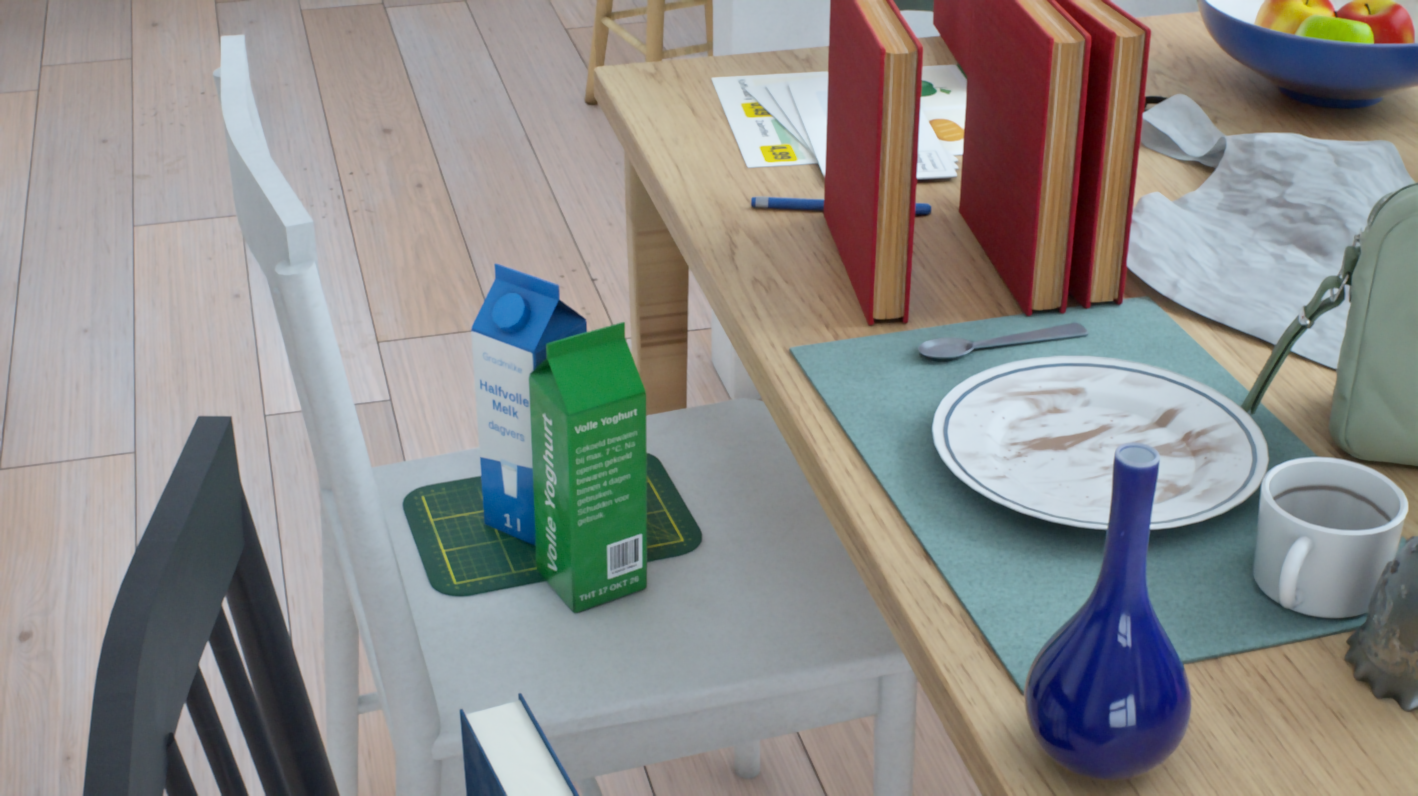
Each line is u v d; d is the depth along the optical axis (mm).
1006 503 1182
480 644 1582
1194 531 1188
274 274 1338
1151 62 1883
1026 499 1192
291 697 1140
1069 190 1384
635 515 1599
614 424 1541
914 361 1369
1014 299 1457
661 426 1876
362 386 2863
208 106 3799
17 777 2129
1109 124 1369
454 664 1560
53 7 4294
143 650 885
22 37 4131
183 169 3538
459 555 1686
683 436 1860
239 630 1116
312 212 3381
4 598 2412
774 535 1717
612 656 1569
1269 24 1802
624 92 1814
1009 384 1312
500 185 3479
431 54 4046
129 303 3088
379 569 1392
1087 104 1387
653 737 1557
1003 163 1453
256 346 2976
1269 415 1306
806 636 1592
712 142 1713
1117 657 958
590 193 3450
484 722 1115
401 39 4123
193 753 2164
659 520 1733
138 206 3401
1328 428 1298
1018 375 1320
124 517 2567
